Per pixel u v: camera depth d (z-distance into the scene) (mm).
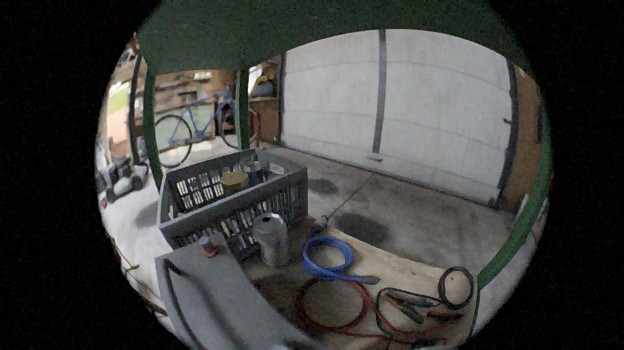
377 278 228
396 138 1171
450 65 675
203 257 104
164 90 1471
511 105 344
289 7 124
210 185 380
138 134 1135
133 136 142
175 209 230
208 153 1695
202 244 105
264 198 275
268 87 1819
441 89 807
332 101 1452
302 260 247
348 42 1137
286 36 226
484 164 688
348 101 1348
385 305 161
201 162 342
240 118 499
